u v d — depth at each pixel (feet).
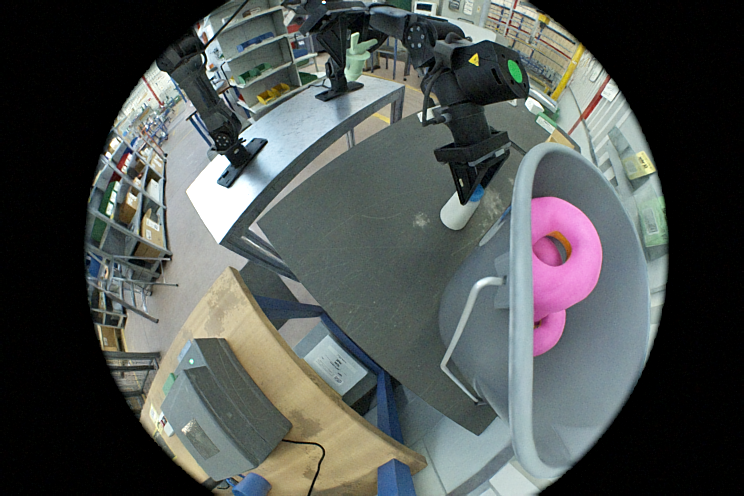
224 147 1.038
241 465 0.317
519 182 0.267
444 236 1.201
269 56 2.533
